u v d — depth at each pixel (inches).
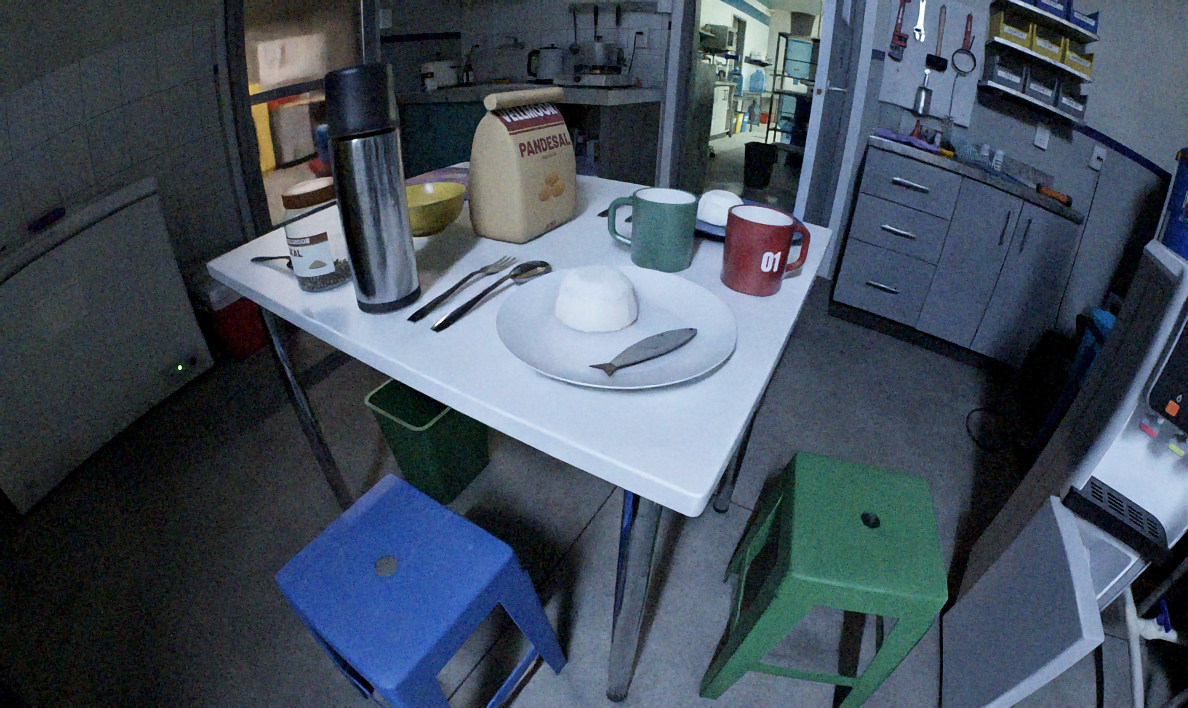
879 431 58.84
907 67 65.91
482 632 36.53
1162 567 35.58
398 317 19.32
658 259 22.99
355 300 20.52
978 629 29.28
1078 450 25.20
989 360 70.92
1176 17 25.34
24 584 24.76
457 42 105.99
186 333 54.68
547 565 42.42
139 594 31.39
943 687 30.43
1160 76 35.62
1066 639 18.33
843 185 85.43
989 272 62.35
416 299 20.25
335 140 15.02
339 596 20.31
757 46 320.83
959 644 31.18
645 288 21.12
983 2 51.40
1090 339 48.05
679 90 91.04
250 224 78.64
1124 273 59.71
